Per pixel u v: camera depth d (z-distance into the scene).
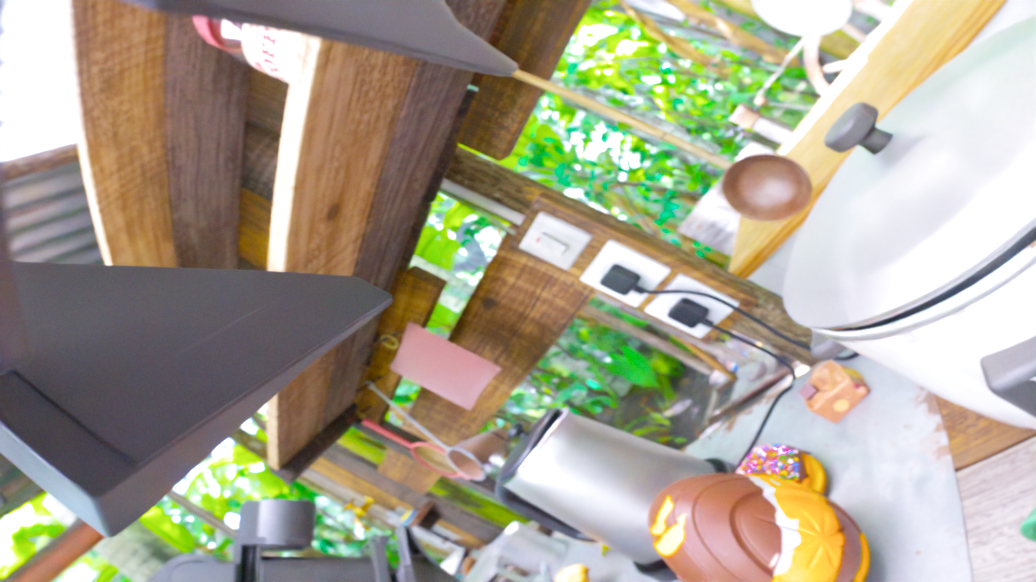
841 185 0.289
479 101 0.494
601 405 3.470
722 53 2.945
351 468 1.514
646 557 0.480
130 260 0.636
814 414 0.491
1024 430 0.253
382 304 0.119
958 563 0.227
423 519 1.465
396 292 0.723
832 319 0.236
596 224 0.625
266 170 0.707
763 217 0.419
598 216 0.676
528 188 0.678
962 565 0.224
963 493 0.263
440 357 0.717
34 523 3.249
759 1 0.328
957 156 0.184
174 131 0.563
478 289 0.811
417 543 0.469
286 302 0.106
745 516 0.274
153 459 0.067
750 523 0.270
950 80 0.224
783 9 0.329
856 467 0.374
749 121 1.853
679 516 0.287
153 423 0.071
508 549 0.799
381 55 0.353
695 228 2.641
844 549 0.262
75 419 0.065
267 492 3.532
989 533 0.225
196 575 0.368
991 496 0.243
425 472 1.319
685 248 3.860
